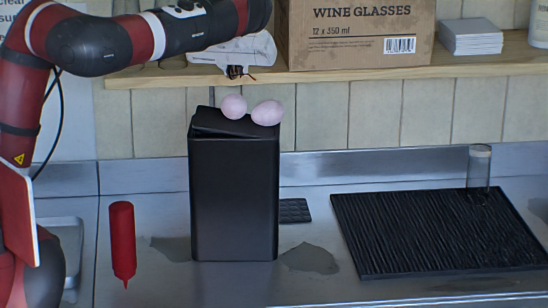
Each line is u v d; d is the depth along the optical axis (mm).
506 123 2891
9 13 2594
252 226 2467
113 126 2759
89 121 2742
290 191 2850
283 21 2508
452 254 2537
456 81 2823
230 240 2483
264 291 2392
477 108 2862
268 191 2426
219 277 2445
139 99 2737
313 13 2413
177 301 2352
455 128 2879
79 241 2580
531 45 2645
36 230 1890
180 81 2439
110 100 2729
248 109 2784
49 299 1835
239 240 2484
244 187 2420
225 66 2386
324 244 2589
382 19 2441
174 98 2747
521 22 2774
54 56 1835
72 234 2612
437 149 2881
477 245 2567
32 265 1730
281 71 2467
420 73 2502
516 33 2736
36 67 1931
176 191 2840
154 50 1892
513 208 2741
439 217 2697
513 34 2729
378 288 2407
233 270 2474
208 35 1972
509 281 2438
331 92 2792
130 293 2380
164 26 1900
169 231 2643
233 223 2463
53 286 1839
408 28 2459
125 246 2320
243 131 2385
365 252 2534
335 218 2711
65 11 1861
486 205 2768
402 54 2485
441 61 2537
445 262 2494
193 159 2389
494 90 2846
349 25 2436
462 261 2504
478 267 2471
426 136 2878
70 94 2706
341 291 2394
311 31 2430
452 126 2877
